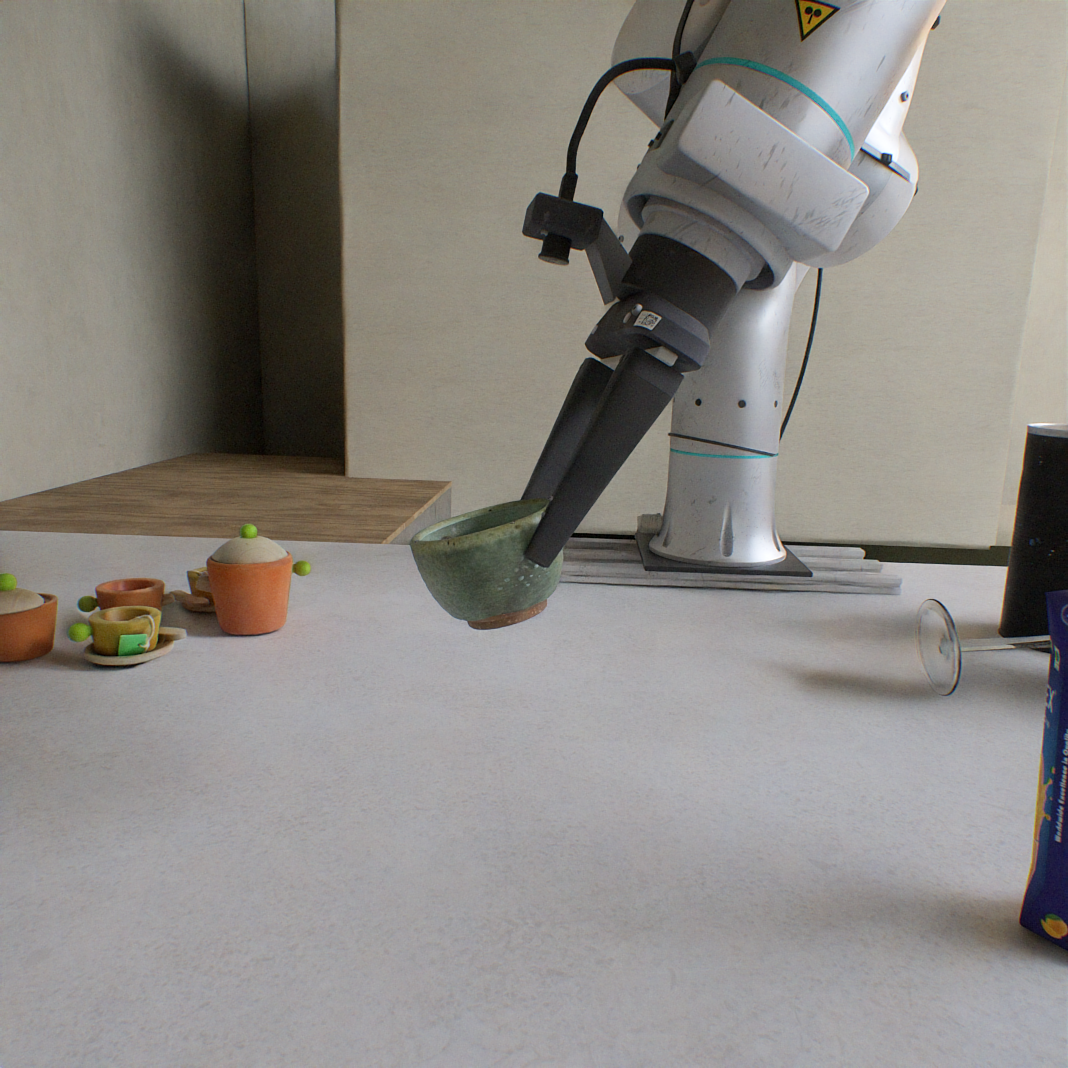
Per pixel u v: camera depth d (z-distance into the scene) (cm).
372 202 356.2
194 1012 36.6
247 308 505.7
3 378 304.8
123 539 118.9
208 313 456.7
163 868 46.3
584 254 354.5
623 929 42.3
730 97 42.7
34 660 74.8
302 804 52.7
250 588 80.0
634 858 48.1
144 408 396.9
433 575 48.0
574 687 71.7
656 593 99.8
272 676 72.4
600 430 45.1
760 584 102.3
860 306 351.3
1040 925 42.6
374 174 354.0
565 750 60.6
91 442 357.3
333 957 39.9
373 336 366.6
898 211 61.5
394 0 341.1
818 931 42.7
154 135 398.4
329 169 500.7
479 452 373.2
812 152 43.7
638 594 99.2
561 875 46.4
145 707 65.9
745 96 45.1
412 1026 36.1
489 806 53.0
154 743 60.2
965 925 43.6
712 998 38.1
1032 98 333.1
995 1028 37.1
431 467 375.9
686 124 42.6
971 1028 37.1
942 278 347.3
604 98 342.7
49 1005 37.0
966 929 43.3
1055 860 41.5
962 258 345.4
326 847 48.4
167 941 40.8
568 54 340.5
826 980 39.4
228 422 485.7
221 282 470.8
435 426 372.3
